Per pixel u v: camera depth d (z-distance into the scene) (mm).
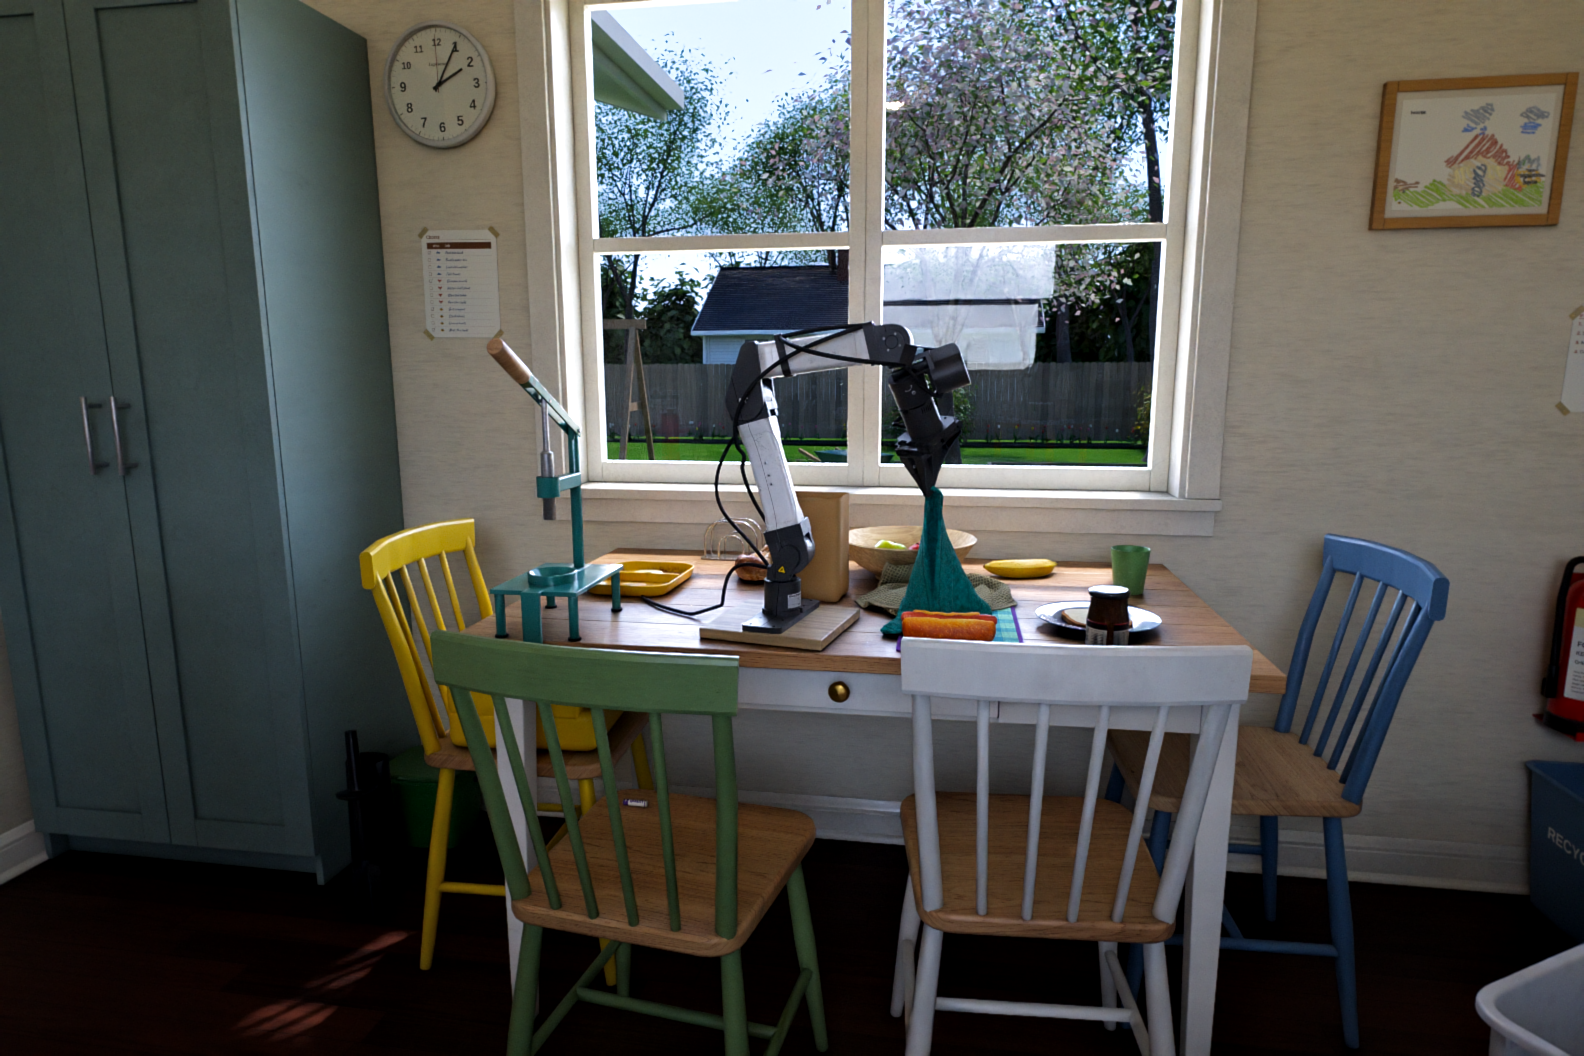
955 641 1123
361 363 2249
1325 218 1964
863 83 2173
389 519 2379
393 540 1841
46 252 1984
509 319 2300
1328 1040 1654
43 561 2123
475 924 2009
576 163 2316
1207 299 2016
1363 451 2031
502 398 2339
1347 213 1956
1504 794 2106
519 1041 1346
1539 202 1881
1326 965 1863
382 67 2243
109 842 2302
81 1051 1635
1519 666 2054
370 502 2299
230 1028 1692
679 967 1862
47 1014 1730
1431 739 2111
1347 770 1656
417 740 2533
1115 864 1391
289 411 2008
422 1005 1752
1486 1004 1008
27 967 1867
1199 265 2020
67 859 2282
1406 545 2049
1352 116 1924
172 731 2135
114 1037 1669
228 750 2128
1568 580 1924
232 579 2048
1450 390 1982
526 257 2266
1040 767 1148
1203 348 2034
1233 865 2216
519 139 2218
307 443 2067
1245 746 1827
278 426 1977
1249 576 2115
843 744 2348
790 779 2389
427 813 2302
